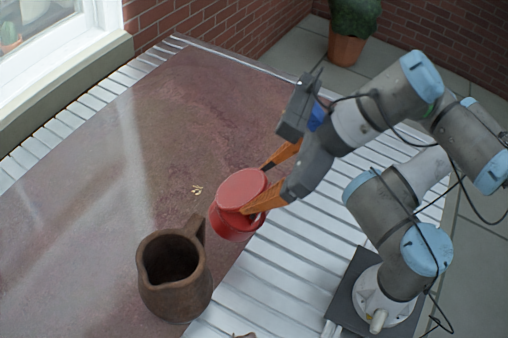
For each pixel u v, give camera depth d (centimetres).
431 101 39.8
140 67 116.7
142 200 82.7
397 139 104.3
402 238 54.5
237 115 104.2
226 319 66.3
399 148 101.3
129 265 71.7
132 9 132.2
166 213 81.0
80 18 122.3
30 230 73.8
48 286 65.9
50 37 113.8
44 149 90.2
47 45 114.3
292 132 44.6
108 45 126.6
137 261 53.7
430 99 39.4
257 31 245.2
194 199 84.2
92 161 88.9
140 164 89.6
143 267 53.2
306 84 50.4
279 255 76.5
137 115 101.2
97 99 106.6
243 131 100.1
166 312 56.9
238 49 232.0
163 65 118.0
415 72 38.1
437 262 49.4
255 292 70.5
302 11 308.7
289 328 65.9
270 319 66.9
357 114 44.2
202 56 122.9
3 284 64.1
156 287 51.1
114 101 104.5
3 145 98.4
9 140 100.0
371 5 224.9
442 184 94.2
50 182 83.2
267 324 66.2
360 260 72.7
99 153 90.8
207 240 77.4
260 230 80.3
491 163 38.0
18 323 59.3
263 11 238.9
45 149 90.2
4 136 97.5
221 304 68.4
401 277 54.0
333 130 47.0
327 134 47.7
